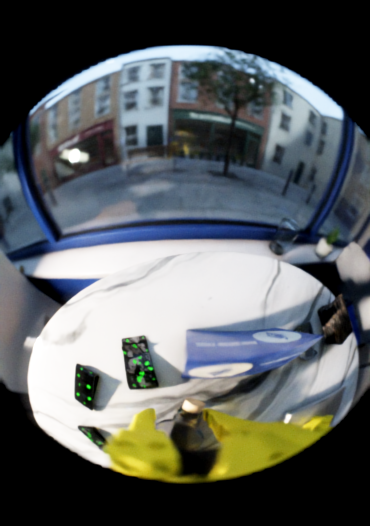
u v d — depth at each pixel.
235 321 0.115
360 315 0.132
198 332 0.101
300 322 0.108
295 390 0.055
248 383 0.074
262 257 0.170
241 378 0.079
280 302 0.126
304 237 0.493
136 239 0.444
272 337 0.074
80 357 0.076
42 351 0.060
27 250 0.344
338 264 0.282
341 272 0.267
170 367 0.087
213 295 0.132
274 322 0.112
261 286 0.140
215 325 0.113
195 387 0.075
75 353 0.077
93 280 0.458
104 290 0.127
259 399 0.061
